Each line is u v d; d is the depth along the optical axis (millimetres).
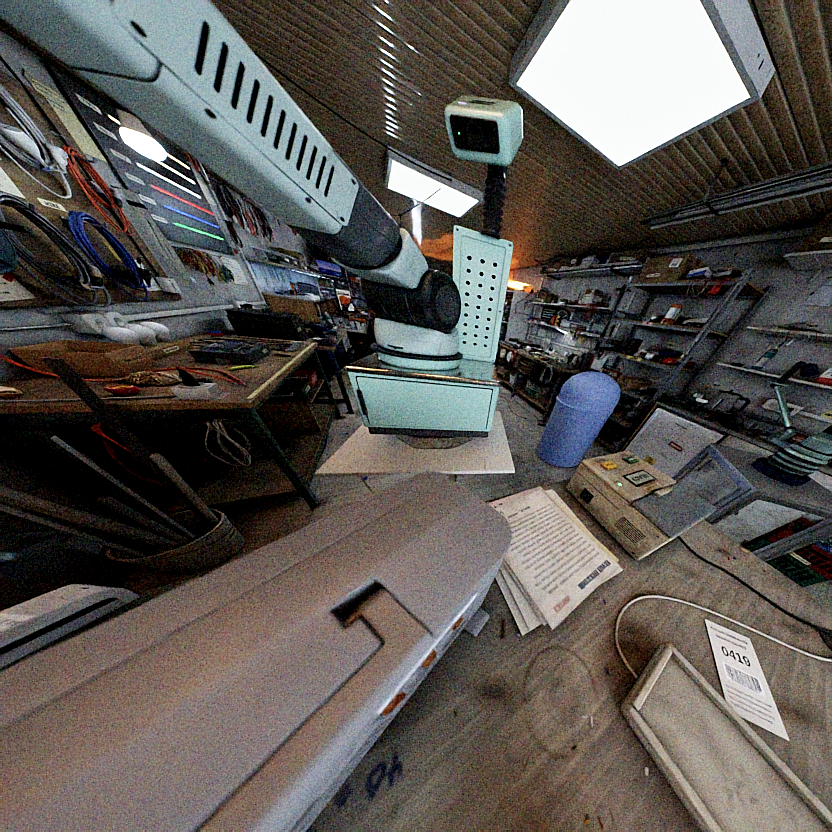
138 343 877
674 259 1574
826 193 1044
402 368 392
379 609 117
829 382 1202
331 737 82
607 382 1502
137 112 140
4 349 639
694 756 199
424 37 741
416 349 380
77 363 700
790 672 278
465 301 475
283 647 97
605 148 976
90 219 823
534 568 321
